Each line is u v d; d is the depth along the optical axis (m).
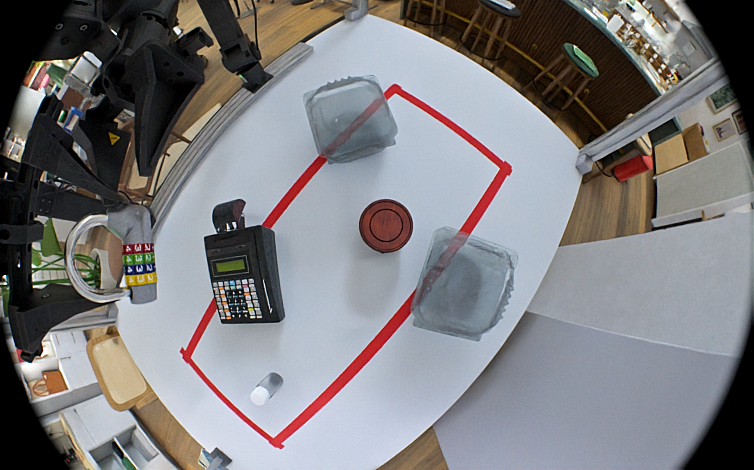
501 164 0.414
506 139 0.424
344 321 0.369
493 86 0.449
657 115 0.156
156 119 0.085
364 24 0.485
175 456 0.863
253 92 0.413
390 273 0.382
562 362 0.297
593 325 0.561
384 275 0.381
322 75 0.447
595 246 0.783
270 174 0.408
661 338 0.241
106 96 0.059
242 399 0.338
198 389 0.335
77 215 0.142
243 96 0.419
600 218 1.236
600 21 0.480
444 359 0.358
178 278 0.374
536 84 1.420
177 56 0.070
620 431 0.095
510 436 0.265
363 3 0.450
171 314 0.361
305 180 0.405
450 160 0.413
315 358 0.358
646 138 0.642
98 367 0.394
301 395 0.345
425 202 0.400
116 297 0.069
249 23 1.569
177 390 0.330
